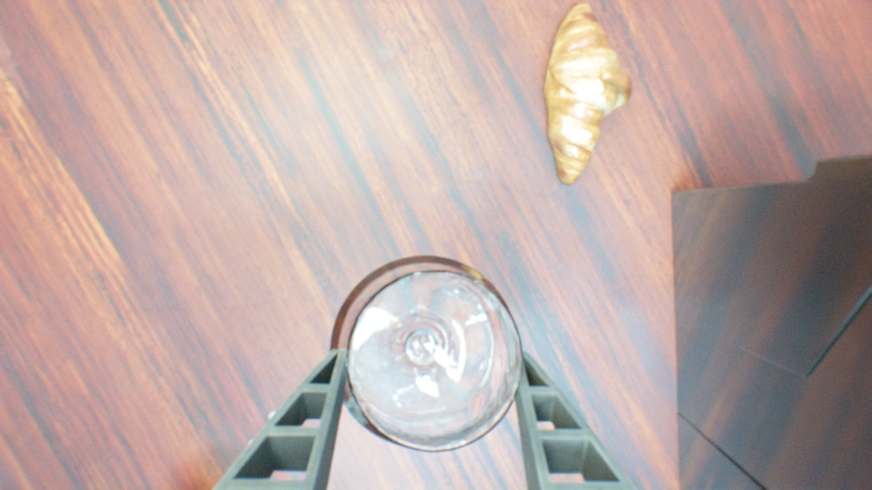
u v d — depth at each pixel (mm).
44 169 482
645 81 479
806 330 309
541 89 479
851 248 271
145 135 480
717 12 475
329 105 479
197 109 479
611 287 489
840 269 280
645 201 485
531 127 481
